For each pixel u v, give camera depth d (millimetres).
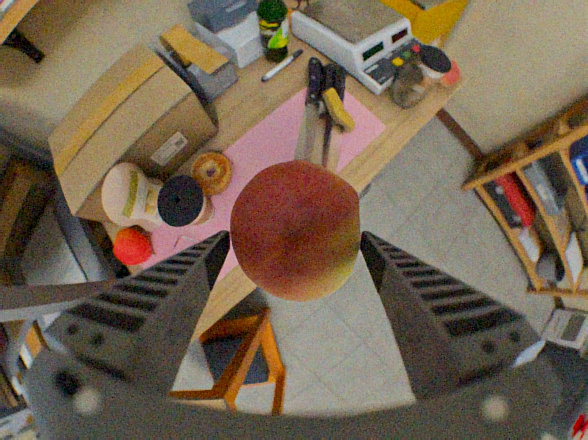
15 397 348
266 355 1085
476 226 1265
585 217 625
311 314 1248
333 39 438
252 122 498
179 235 469
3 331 395
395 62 461
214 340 1044
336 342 1217
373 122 485
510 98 792
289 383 1191
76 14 252
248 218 119
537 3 287
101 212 384
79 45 319
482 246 1243
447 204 1297
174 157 449
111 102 346
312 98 460
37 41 220
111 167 332
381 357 1187
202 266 102
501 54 665
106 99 348
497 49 664
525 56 548
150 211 379
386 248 114
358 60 448
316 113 466
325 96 410
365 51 440
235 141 493
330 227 117
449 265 1242
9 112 266
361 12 436
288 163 131
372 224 1304
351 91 500
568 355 647
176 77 347
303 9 442
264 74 517
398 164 1347
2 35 96
